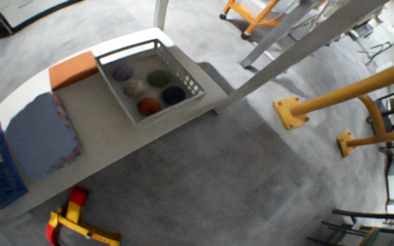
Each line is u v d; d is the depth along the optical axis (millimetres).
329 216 762
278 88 998
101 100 465
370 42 2827
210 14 1114
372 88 441
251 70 979
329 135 1018
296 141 886
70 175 338
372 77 429
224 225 576
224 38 1027
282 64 346
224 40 1017
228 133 765
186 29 951
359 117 1319
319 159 902
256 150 778
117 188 513
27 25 499
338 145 1022
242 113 833
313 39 247
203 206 592
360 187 985
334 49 1793
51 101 350
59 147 319
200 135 718
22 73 465
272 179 744
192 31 960
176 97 486
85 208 413
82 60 456
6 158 212
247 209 641
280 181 754
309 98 1079
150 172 587
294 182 778
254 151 773
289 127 864
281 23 576
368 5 110
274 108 920
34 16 485
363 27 2667
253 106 874
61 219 283
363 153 1146
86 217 391
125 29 802
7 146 236
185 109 553
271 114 895
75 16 709
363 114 1391
